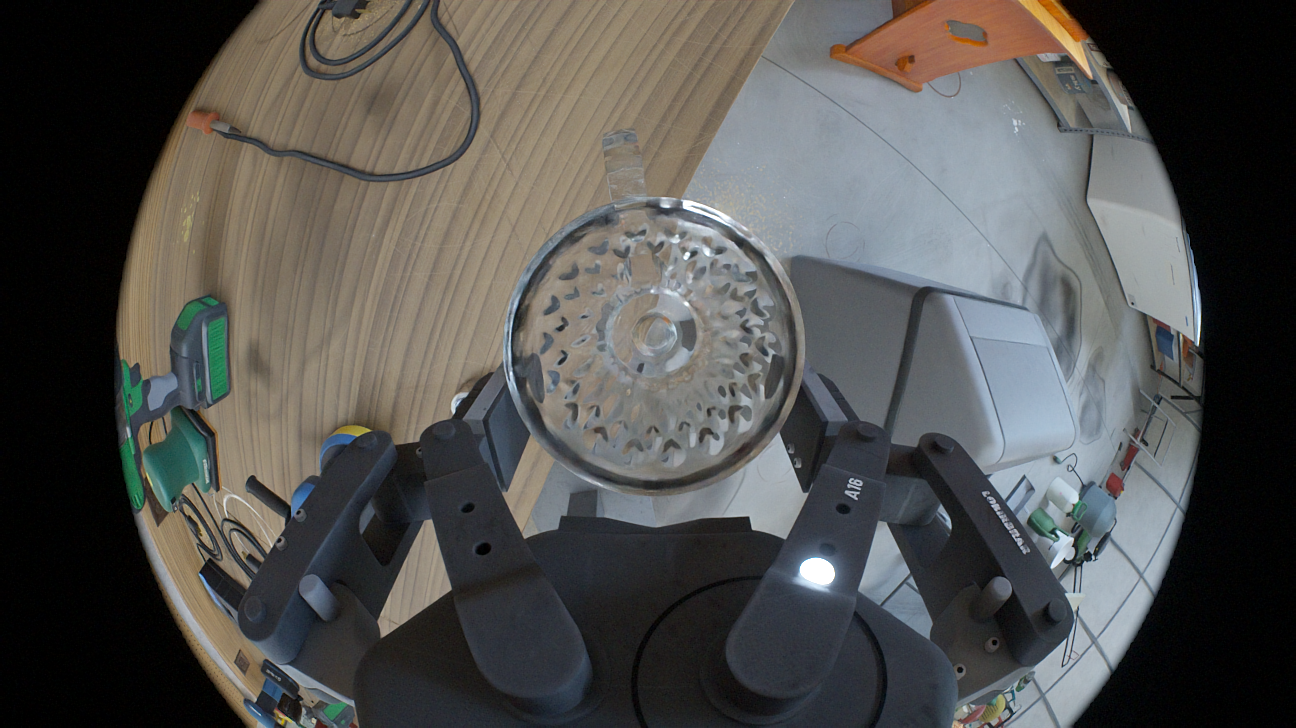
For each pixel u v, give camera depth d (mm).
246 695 404
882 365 713
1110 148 832
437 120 224
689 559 57
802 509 57
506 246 261
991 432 443
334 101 201
